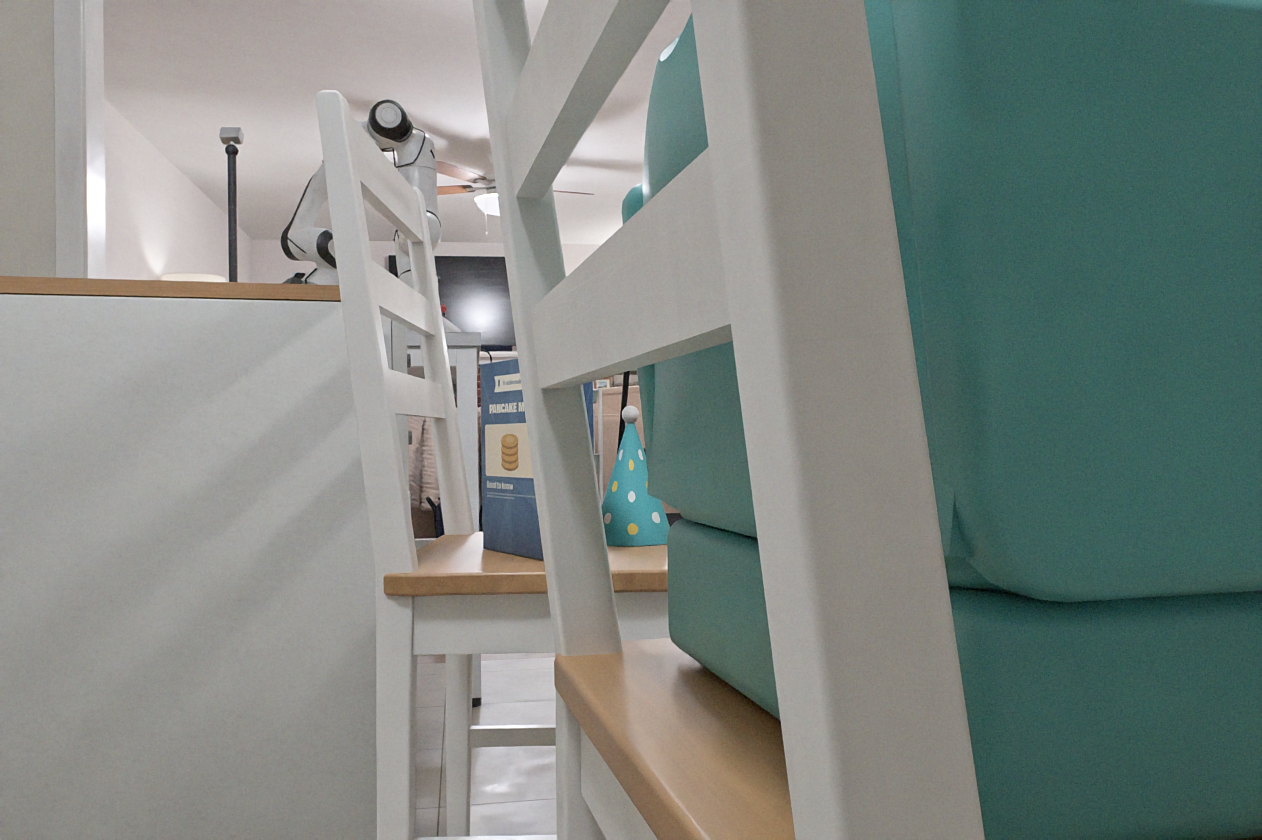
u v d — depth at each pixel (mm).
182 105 5531
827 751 215
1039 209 260
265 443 1282
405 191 1252
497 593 952
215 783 1258
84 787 1212
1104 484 264
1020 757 273
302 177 7081
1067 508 261
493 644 964
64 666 1207
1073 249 262
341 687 1307
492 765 1786
